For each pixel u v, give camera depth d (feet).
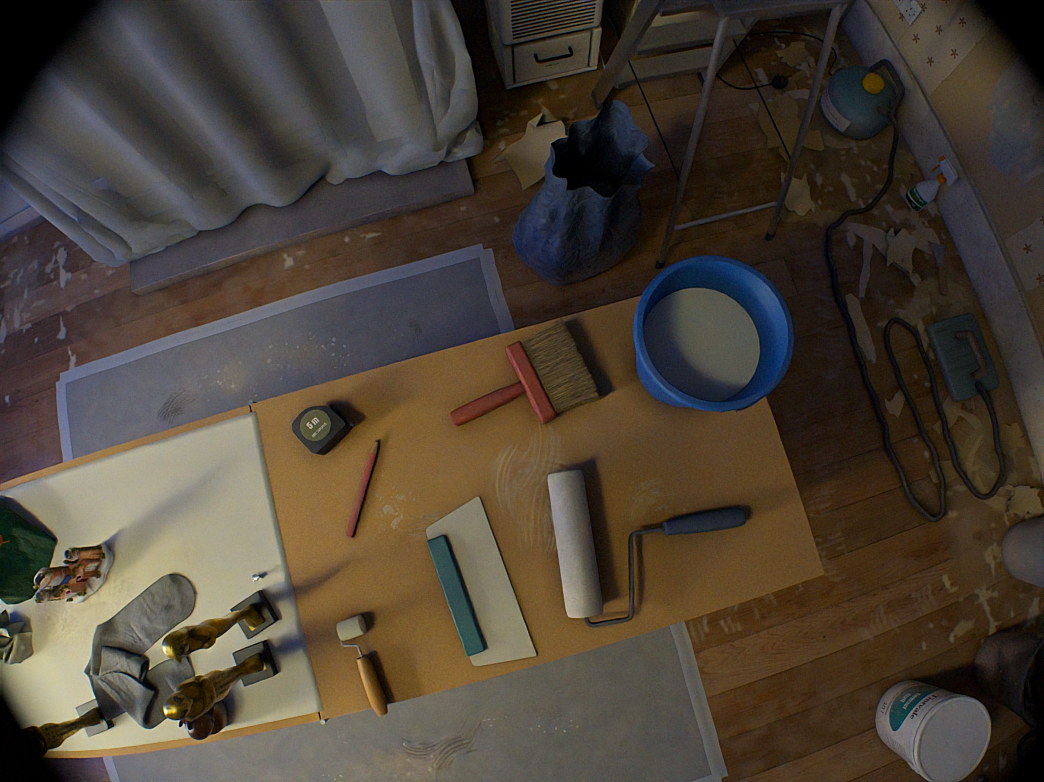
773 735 4.909
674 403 2.783
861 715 4.923
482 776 4.864
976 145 5.016
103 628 2.750
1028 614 5.042
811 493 5.288
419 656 2.774
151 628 2.780
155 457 2.952
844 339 5.545
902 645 5.029
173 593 2.815
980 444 5.348
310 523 2.890
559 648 2.778
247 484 2.925
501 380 3.012
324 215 5.634
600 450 2.944
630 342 3.043
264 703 2.731
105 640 2.748
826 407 5.427
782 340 2.431
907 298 5.620
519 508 2.896
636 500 2.899
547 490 2.911
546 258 4.819
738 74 6.090
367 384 3.013
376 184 5.688
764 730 4.919
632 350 3.035
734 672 5.014
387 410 2.988
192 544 2.871
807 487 5.298
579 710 4.963
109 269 5.747
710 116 5.992
